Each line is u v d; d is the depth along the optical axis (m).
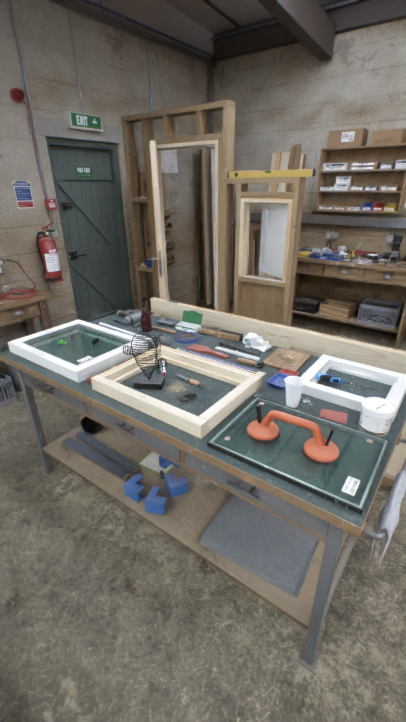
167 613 1.566
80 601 1.614
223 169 3.239
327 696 1.308
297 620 1.336
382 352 1.906
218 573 1.726
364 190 3.943
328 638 1.475
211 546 1.595
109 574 1.725
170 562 1.778
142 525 1.972
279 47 4.061
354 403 1.424
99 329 2.101
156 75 3.902
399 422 1.357
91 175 3.682
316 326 4.710
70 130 3.298
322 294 4.748
